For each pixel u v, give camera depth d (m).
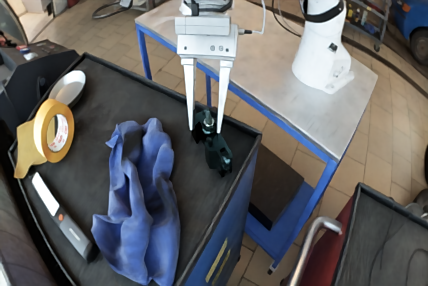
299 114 0.612
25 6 5.002
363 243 0.390
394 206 0.397
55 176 0.473
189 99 0.461
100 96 0.626
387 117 1.935
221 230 0.499
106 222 0.395
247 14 0.933
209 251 0.466
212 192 0.465
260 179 1.221
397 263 0.345
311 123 0.594
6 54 0.744
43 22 3.881
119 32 2.777
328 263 0.446
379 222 0.410
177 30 0.370
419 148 1.713
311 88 0.671
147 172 0.486
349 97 0.655
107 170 0.490
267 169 1.254
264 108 0.649
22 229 0.780
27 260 0.608
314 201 0.676
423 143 1.747
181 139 0.538
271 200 1.154
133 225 0.370
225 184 0.474
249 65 0.728
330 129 0.583
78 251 0.358
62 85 0.632
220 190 0.467
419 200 1.209
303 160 1.677
